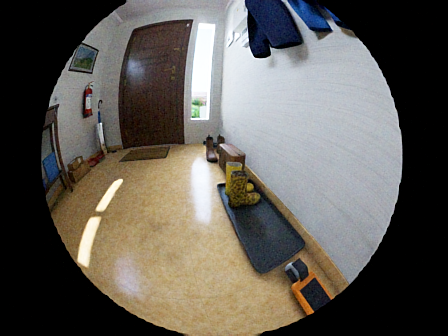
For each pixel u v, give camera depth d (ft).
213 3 1.730
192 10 2.051
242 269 0.858
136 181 2.256
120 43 1.773
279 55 1.222
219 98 4.783
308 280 0.372
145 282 0.455
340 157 0.722
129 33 1.649
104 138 3.265
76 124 1.512
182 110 4.523
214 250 1.121
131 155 3.602
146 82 3.518
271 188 1.958
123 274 0.386
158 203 1.781
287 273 0.617
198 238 1.276
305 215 1.147
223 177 2.776
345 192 0.624
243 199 1.856
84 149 2.220
